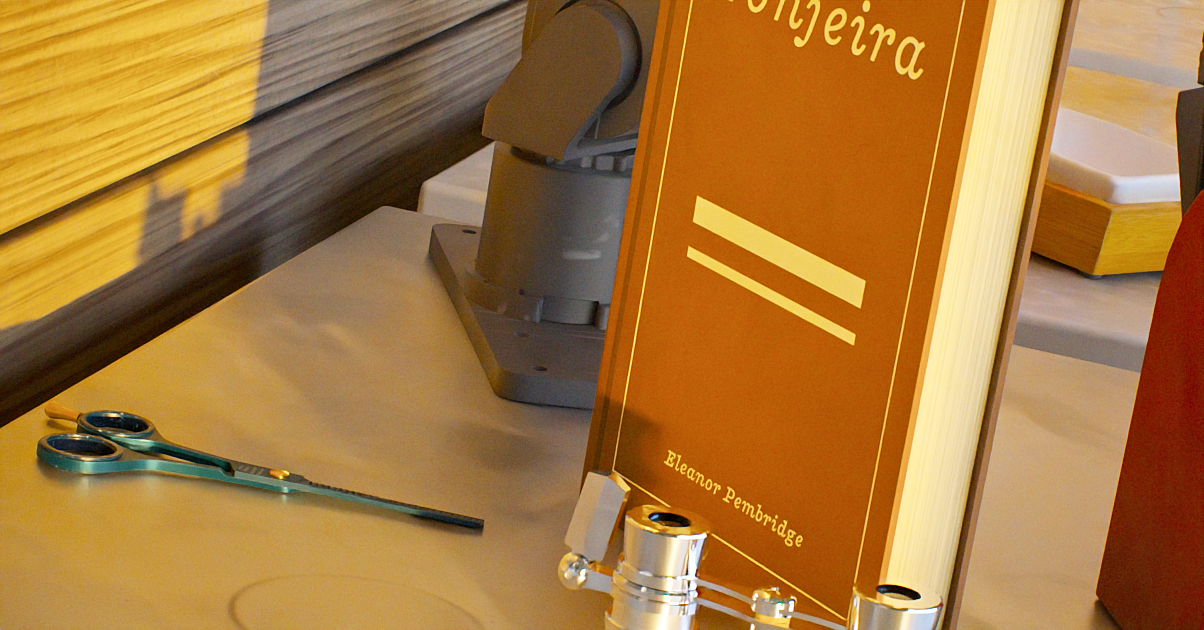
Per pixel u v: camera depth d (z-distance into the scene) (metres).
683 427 1.082
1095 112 1.910
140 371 1.193
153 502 1.069
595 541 0.971
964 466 1.009
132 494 1.073
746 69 1.053
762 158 1.046
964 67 0.967
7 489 1.059
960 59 0.969
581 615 1.032
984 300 0.994
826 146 1.020
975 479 1.011
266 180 1.468
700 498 1.075
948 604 1.022
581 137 1.266
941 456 1.003
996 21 0.966
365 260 1.378
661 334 1.092
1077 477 1.246
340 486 1.110
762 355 1.047
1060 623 1.092
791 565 1.036
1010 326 0.998
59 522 1.039
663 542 0.951
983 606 1.096
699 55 1.073
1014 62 0.974
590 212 1.284
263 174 1.462
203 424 1.149
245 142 1.432
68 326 1.286
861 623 0.928
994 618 1.087
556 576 1.061
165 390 1.178
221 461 1.103
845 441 1.014
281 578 1.023
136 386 1.177
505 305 1.294
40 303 1.255
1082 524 1.194
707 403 1.071
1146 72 2.174
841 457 1.015
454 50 1.698
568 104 1.260
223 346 1.237
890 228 0.995
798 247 1.032
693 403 1.077
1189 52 2.234
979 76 0.964
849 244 1.011
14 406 1.253
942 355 0.992
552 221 1.285
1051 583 1.128
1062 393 1.350
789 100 1.035
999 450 1.263
